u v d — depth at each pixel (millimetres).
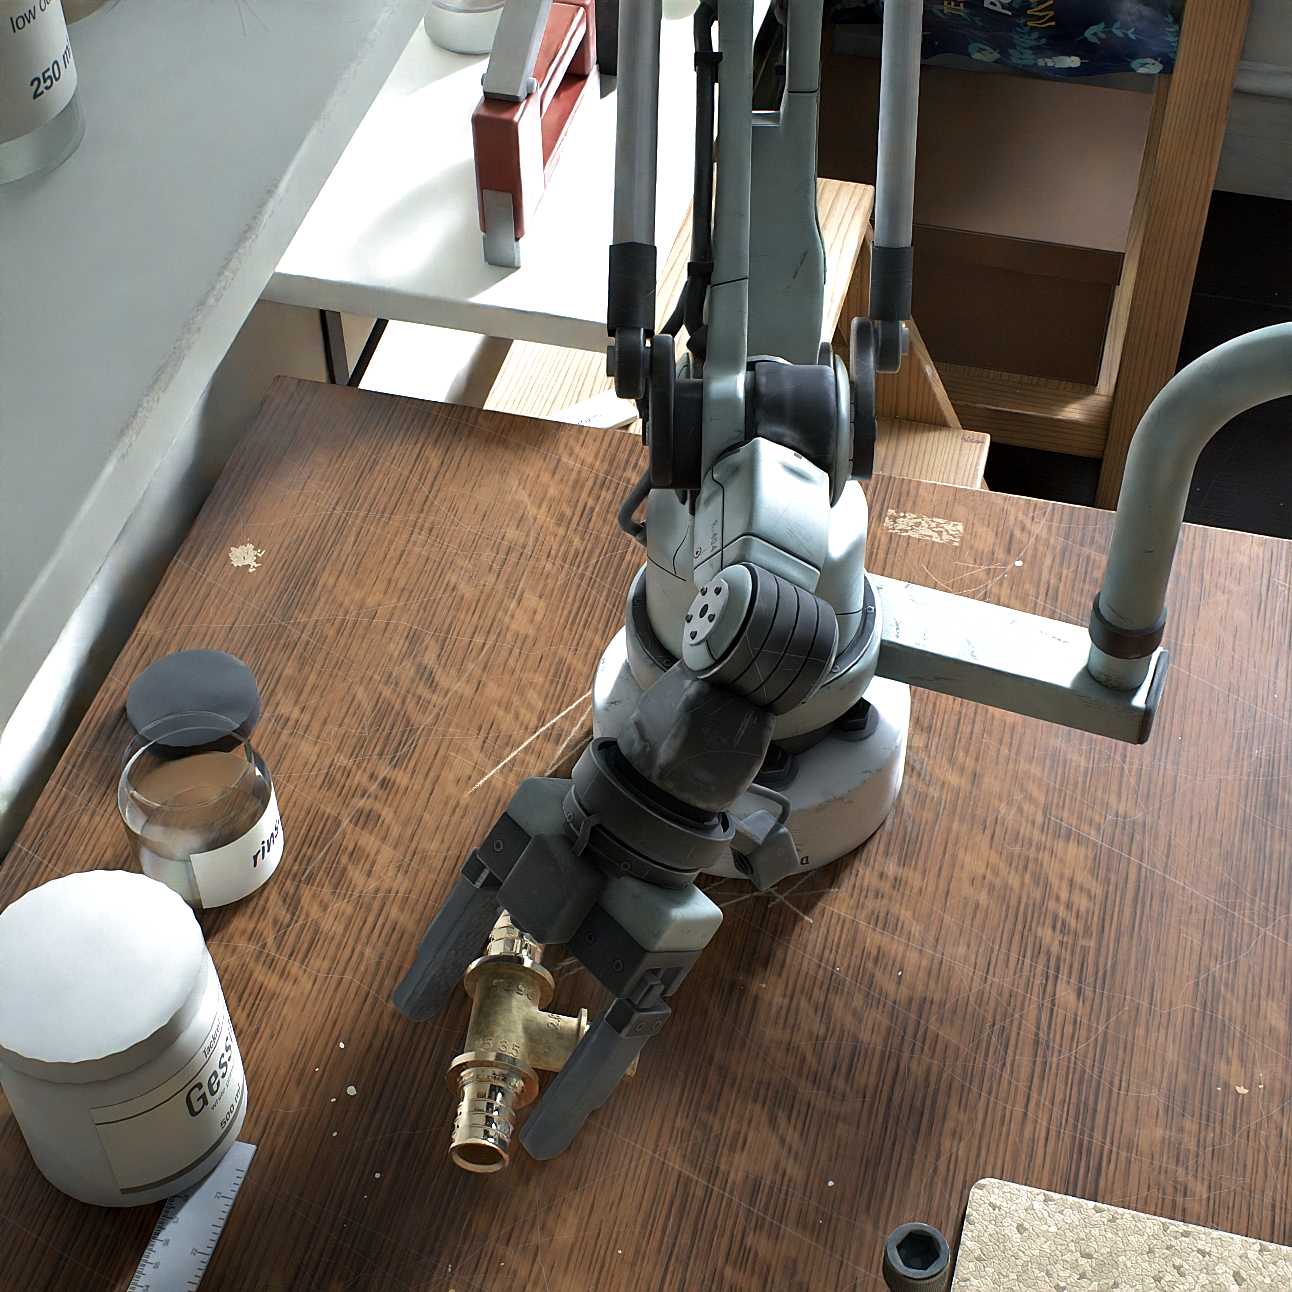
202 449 1246
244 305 654
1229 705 1082
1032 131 2279
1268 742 1066
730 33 821
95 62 712
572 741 1071
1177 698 1085
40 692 1100
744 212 813
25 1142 928
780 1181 912
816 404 794
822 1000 971
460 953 806
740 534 759
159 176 670
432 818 1040
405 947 992
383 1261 890
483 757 1065
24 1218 905
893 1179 912
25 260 643
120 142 682
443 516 1175
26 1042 834
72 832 1037
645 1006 754
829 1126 929
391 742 1072
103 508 584
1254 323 2648
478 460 1204
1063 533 1162
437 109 1355
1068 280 2187
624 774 752
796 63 841
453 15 1375
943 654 984
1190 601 1128
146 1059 843
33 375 609
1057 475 2477
